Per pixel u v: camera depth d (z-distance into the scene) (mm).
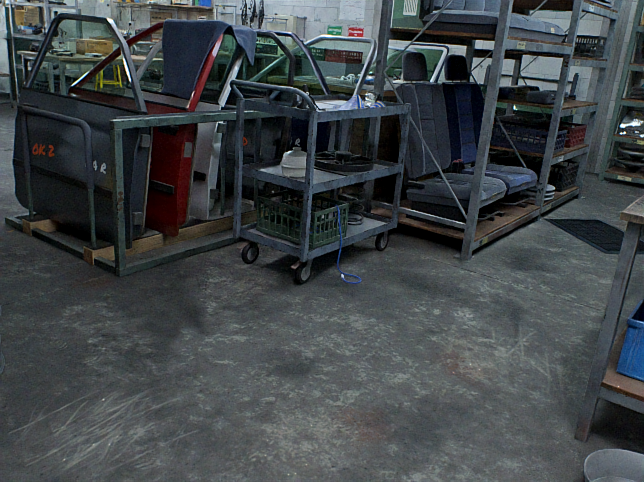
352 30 8291
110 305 2731
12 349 2313
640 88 5951
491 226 3992
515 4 4919
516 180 4209
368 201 4020
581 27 6564
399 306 2963
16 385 2092
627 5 6259
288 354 2437
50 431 1876
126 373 2216
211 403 2080
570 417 2167
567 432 2079
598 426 2127
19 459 1748
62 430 1885
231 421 1993
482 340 2686
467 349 2595
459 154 4344
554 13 6698
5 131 6456
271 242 3148
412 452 1914
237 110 3050
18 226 3566
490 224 4035
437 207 3871
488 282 3359
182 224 3429
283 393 2171
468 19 3433
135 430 1912
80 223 3339
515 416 2146
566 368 2504
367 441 1949
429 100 4062
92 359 2289
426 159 4001
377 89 3795
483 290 3242
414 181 3882
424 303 3020
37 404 2000
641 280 3580
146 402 2057
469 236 3630
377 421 2055
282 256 3499
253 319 2708
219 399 2106
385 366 2406
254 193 4069
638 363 1965
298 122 4320
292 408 2089
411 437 1986
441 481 1797
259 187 4164
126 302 2773
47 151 3411
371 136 3896
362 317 2814
